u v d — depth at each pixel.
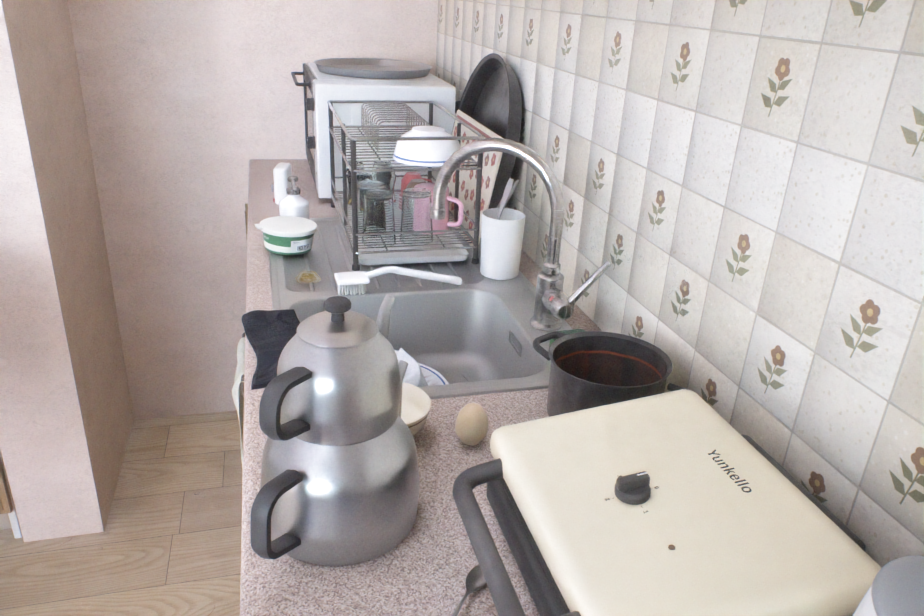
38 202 1.627
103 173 2.173
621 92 1.126
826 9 0.712
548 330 1.222
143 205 2.240
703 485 0.656
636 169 1.094
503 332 1.318
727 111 0.873
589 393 0.901
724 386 0.911
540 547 0.626
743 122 0.845
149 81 2.104
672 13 0.975
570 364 1.033
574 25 1.277
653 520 0.619
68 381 1.813
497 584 0.587
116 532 2.016
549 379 0.974
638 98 1.076
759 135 0.819
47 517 1.952
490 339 1.384
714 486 0.654
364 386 0.662
